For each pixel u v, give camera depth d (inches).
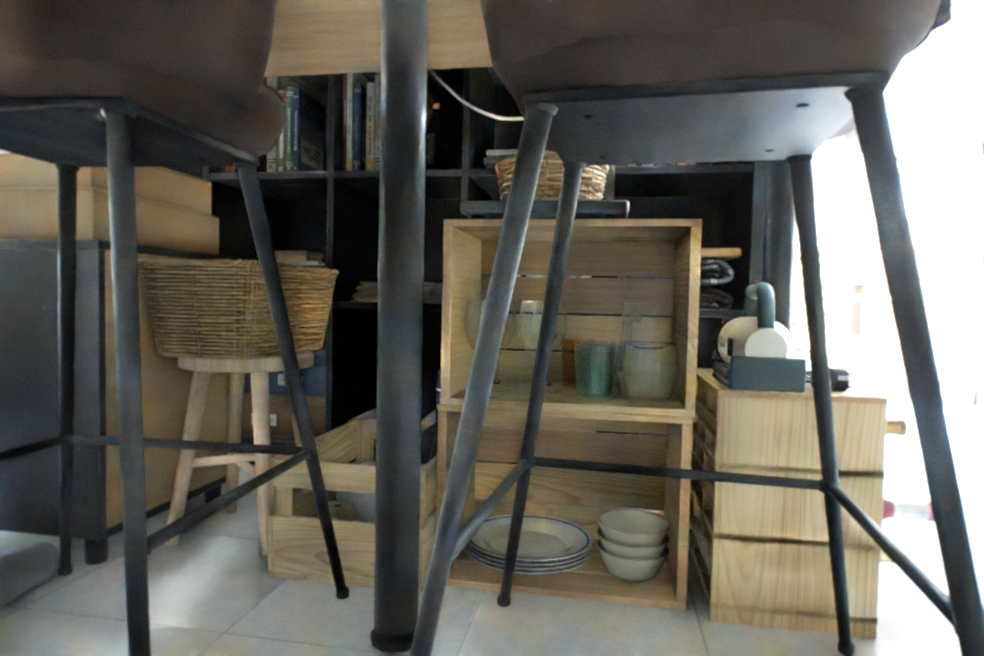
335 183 66.97
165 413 49.14
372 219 77.64
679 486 39.45
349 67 59.25
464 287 44.94
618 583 41.86
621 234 43.84
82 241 42.44
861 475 36.11
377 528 34.01
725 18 19.70
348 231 70.64
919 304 19.44
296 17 48.87
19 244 43.32
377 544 34.03
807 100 22.12
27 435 43.83
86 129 28.16
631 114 24.19
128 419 23.28
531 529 48.26
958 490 18.66
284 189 74.44
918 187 152.00
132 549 22.67
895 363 145.05
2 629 35.42
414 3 32.46
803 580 36.90
